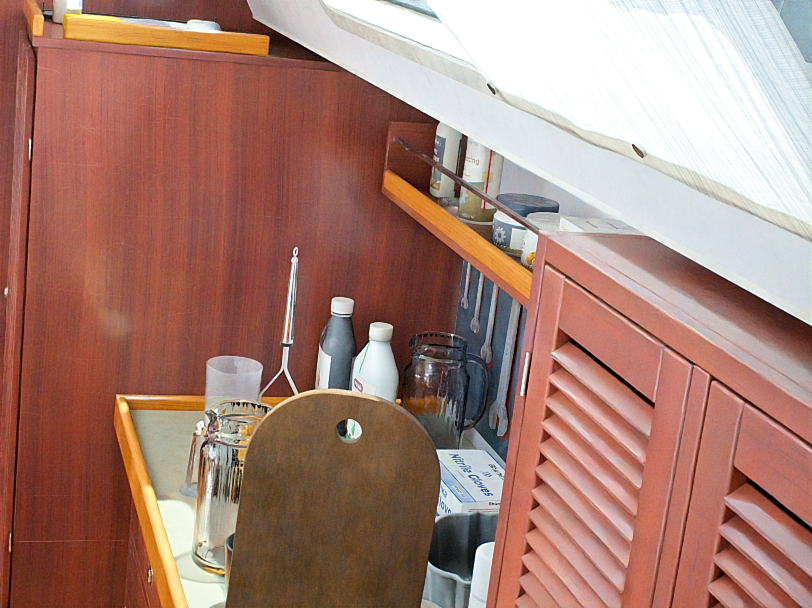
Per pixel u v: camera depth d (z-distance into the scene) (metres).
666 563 1.041
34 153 2.453
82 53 2.429
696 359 1.010
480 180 2.355
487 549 1.710
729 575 0.956
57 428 2.597
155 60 2.465
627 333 1.115
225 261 2.596
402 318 2.720
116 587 2.712
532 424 1.288
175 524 2.158
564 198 2.287
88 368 2.582
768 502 0.940
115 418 2.598
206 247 2.580
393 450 1.579
